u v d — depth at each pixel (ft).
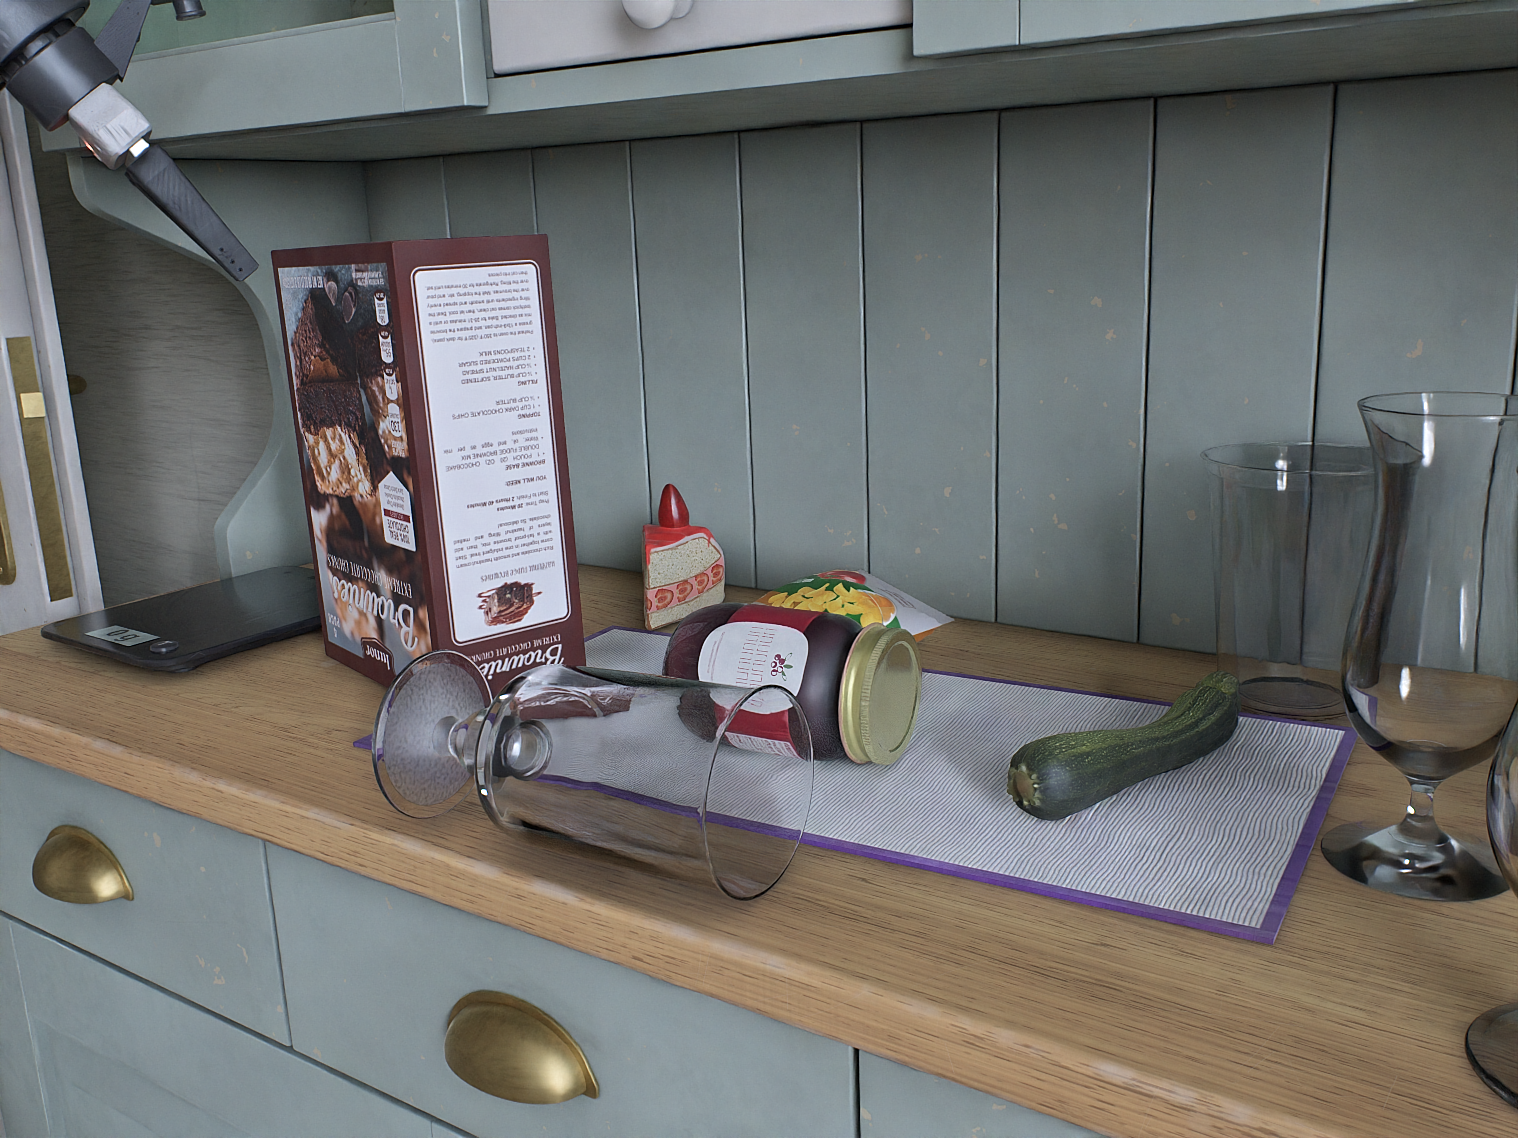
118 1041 3.101
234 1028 2.798
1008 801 2.254
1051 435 3.069
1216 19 1.799
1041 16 1.927
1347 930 1.838
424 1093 2.466
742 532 3.621
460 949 2.311
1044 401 3.061
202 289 4.871
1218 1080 1.534
